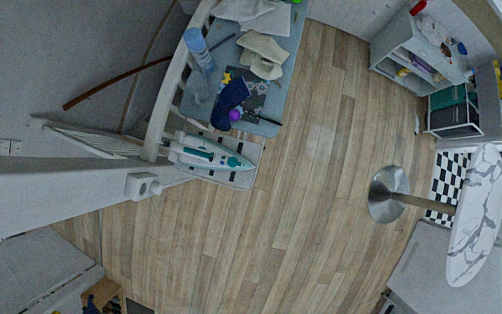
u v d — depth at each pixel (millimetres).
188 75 2708
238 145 661
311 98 1566
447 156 1552
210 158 514
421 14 843
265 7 634
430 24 729
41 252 1046
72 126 935
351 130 1559
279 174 1548
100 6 796
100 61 1058
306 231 1535
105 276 1513
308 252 1529
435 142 1557
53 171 202
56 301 713
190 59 719
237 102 647
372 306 1503
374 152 1553
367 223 1535
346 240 1531
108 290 1348
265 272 1524
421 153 1553
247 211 1540
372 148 1555
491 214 475
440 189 1541
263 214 1539
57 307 692
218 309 1511
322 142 1555
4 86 348
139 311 1496
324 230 1536
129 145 1336
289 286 1519
